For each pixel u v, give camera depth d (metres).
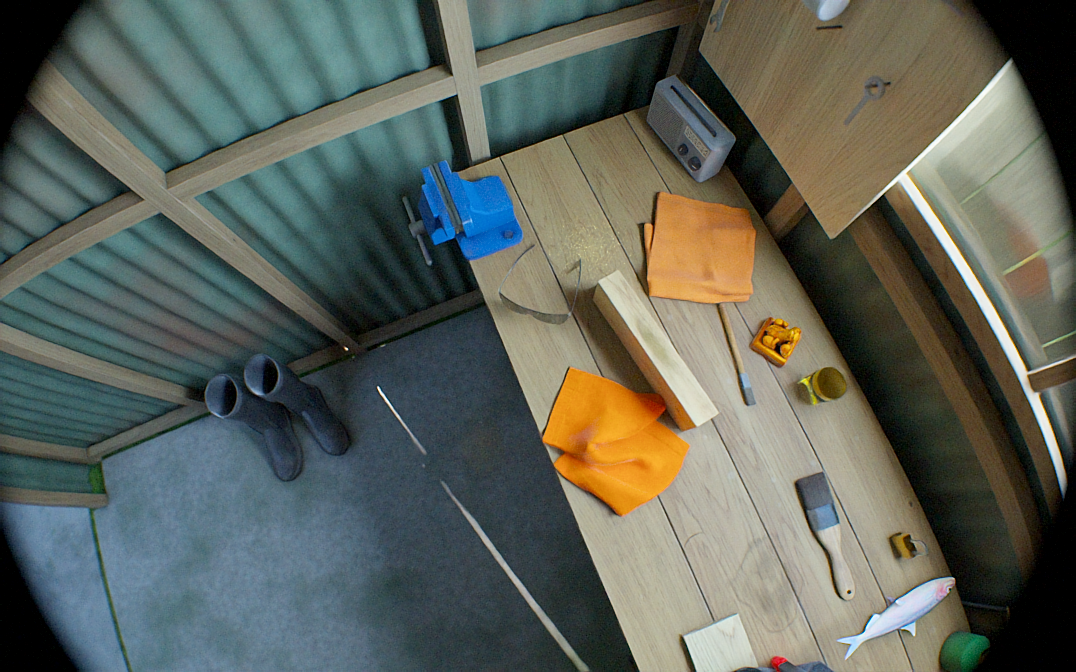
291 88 0.781
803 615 0.767
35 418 1.339
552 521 1.647
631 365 0.903
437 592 1.590
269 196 0.987
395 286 1.585
